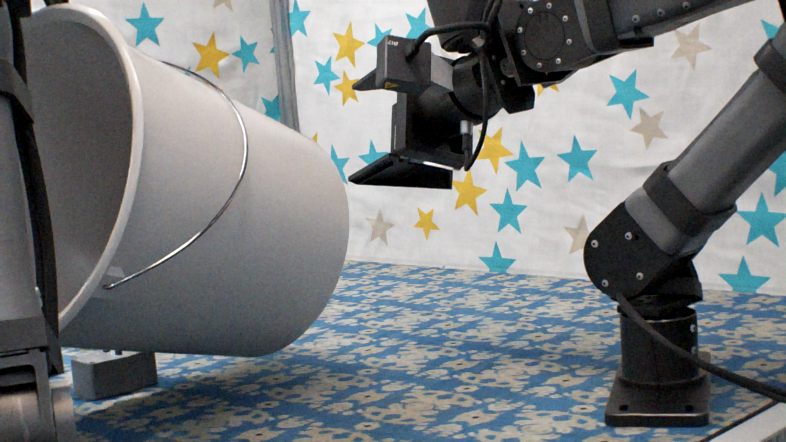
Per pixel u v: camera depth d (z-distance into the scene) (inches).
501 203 60.90
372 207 67.48
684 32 52.26
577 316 49.89
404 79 39.16
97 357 43.12
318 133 69.69
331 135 68.95
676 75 52.85
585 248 37.81
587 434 34.37
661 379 36.76
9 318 22.02
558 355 43.66
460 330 48.98
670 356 36.64
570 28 37.28
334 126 68.66
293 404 39.89
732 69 50.94
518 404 37.87
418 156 42.53
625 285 37.04
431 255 64.86
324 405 39.48
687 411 34.45
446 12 39.94
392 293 58.16
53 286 24.68
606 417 34.99
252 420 38.39
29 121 25.16
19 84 24.46
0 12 24.09
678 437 33.48
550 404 37.60
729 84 51.14
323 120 69.23
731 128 33.96
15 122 25.28
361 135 67.23
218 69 67.29
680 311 38.40
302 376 43.50
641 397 36.19
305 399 40.39
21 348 21.81
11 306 22.13
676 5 34.58
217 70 67.25
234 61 68.09
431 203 64.28
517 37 38.66
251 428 37.52
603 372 40.87
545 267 59.55
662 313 36.55
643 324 35.29
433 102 41.73
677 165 35.51
